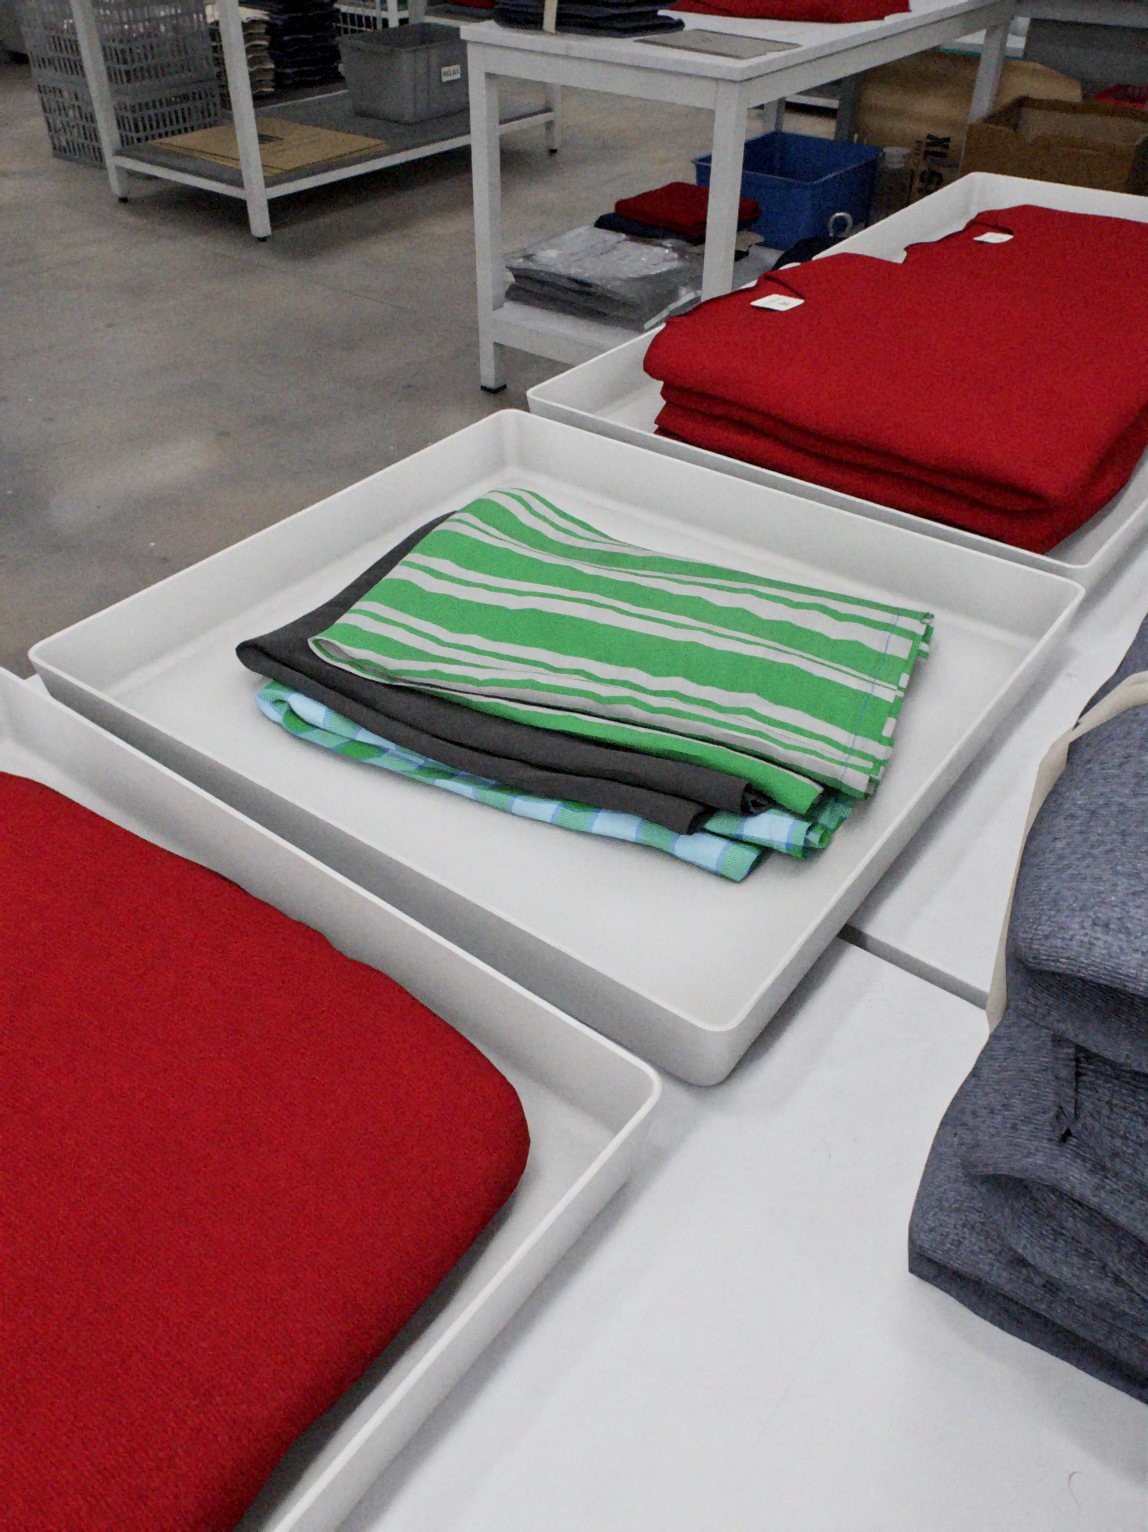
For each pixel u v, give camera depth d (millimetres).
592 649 700
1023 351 933
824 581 827
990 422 832
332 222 4624
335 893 540
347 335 3716
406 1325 428
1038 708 723
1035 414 844
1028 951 310
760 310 1014
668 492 878
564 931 574
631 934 573
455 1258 424
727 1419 409
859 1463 400
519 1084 505
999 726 709
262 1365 381
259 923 525
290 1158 432
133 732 640
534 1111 496
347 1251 408
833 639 713
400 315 3858
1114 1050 322
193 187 4964
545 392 974
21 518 2788
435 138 4904
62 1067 463
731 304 1028
